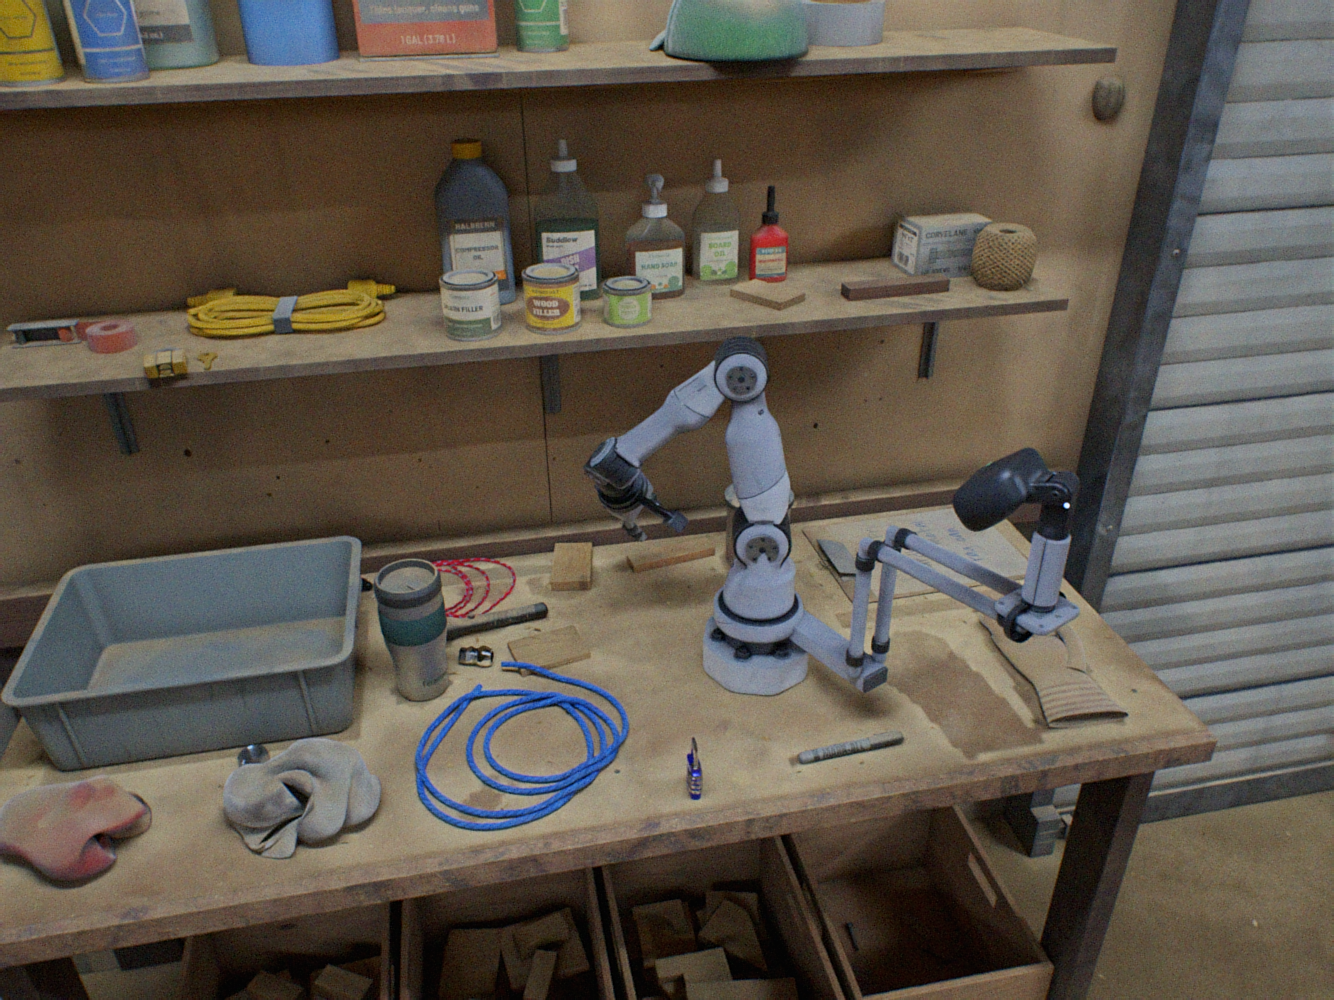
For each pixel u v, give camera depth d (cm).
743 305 142.6
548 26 127.1
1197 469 186.8
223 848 117.6
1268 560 201.0
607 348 133.6
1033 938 166.3
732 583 136.3
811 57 122.4
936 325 168.7
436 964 189.8
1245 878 217.4
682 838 120.1
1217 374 178.7
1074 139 158.2
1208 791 228.9
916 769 127.1
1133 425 175.9
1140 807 142.6
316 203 140.7
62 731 124.2
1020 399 179.5
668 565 166.2
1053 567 96.7
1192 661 210.5
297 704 129.2
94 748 126.7
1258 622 209.1
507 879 117.6
